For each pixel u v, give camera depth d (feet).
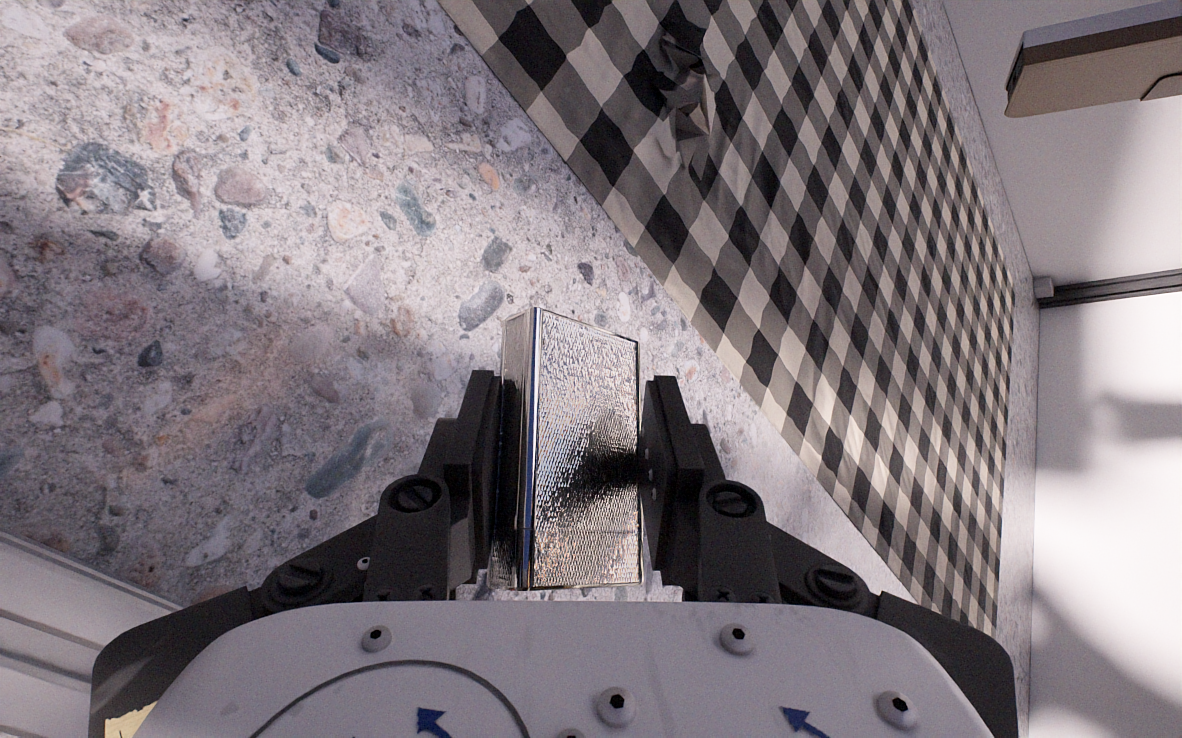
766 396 1.310
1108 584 2.750
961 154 2.767
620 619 0.253
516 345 0.484
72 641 0.423
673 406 0.439
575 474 0.469
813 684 0.228
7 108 0.496
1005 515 2.692
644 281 1.058
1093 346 3.479
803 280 1.493
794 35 1.599
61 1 0.527
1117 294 3.549
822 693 0.224
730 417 1.207
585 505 0.469
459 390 0.772
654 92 1.125
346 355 0.674
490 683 0.218
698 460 0.382
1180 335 3.230
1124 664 2.548
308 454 0.635
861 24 1.981
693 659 0.234
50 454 0.494
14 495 0.476
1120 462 3.027
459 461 0.367
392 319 0.717
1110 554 2.816
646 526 0.461
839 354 1.600
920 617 0.321
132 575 0.523
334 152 0.687
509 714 0.208
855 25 1.939
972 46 2.907
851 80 1.865
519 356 0.477
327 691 0.215
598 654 0.234
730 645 0.238
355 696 0.213
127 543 0.523
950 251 2.472
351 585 0.312
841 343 1.616
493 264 0.830
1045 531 3.038
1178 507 2.771
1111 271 3.542
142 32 0.568
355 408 0.675
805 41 1.646
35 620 0.408
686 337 1.129
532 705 0.211
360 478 0.671
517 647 0.235
